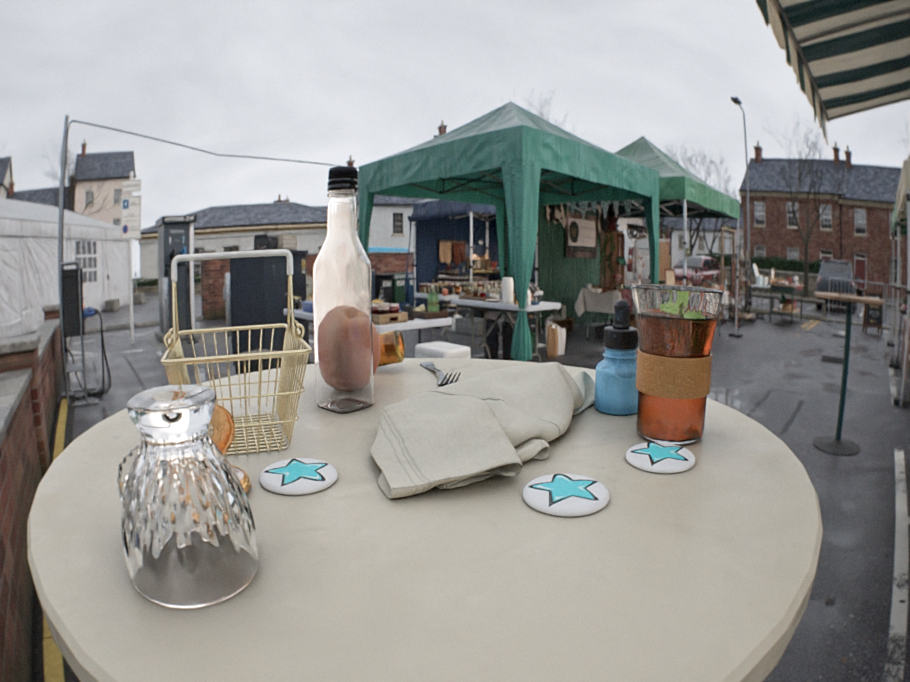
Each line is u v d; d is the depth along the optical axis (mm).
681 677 159
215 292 12044
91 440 376
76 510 254
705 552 242
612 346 495
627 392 488
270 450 396
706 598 204
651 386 407
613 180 6053
